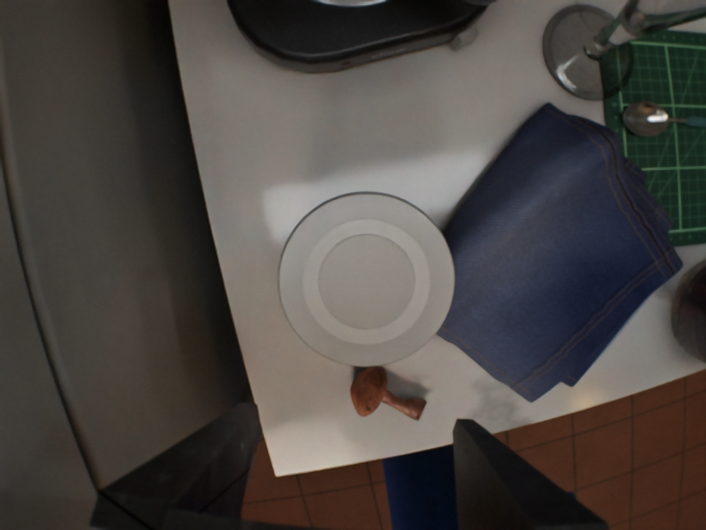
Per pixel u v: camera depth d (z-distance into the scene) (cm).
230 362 46.6
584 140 30.3
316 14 30.5
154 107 38.5
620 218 34.5
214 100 34.5
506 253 33.1
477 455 15.7
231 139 34.9
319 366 37.1
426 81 34.6
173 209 39.3
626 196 33.8
